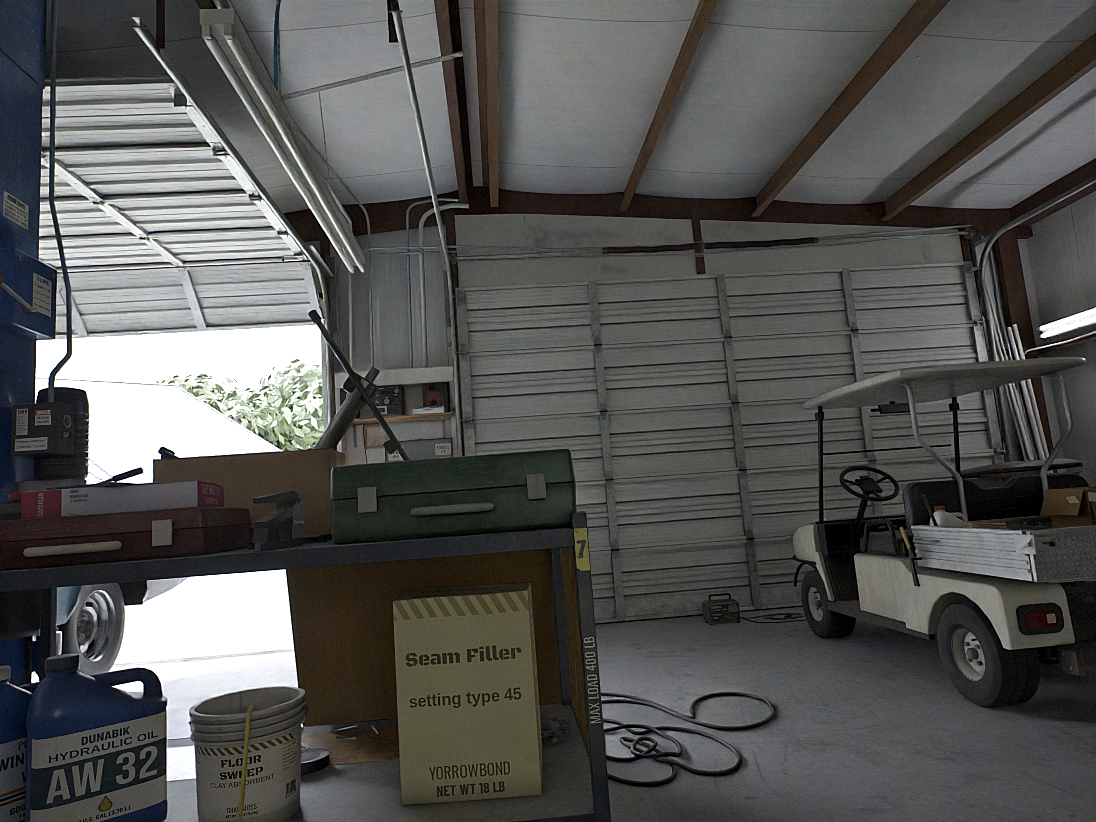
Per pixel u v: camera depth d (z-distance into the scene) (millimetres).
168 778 1444
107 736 1179
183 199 4740
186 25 4113
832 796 2411
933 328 6692
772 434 6465
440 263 6748
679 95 5236
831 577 4701
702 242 6590
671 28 4510
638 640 5306
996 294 6889
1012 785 2393
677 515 6333
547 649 1898
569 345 6443
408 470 1269
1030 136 5718
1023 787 2371
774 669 4159
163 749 1239
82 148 4102
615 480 6298
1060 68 4819
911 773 2551
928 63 4816
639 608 6196
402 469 1270
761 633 5226
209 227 5273
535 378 6424
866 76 4859
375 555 1170
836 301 6688
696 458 6416
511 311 6500
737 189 6728
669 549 6287
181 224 5188
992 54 4713
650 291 6613
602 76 4981
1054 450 3825
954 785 2426
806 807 2343
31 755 1136
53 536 1214
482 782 1227
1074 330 6672
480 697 1245
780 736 3031
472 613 1265
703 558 6293
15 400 2417
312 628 1838
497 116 5202
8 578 1131
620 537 6274
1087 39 4594
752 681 3934
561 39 4594
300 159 3277
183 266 5919
